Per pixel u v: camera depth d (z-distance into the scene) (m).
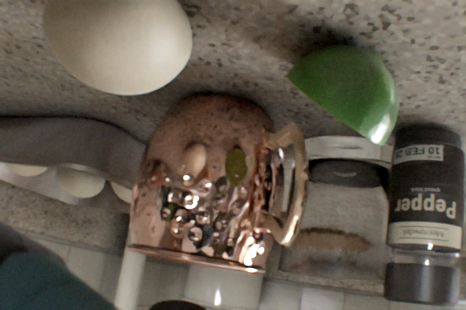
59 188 0.534
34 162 0.302
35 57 0.233
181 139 0.221
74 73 0.149
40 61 0.237
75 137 0.311
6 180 0.453
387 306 0.898
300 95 0.228
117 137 0.328
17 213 0.598
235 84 0.228
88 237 0.744
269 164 0.229
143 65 0.143
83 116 0.328
